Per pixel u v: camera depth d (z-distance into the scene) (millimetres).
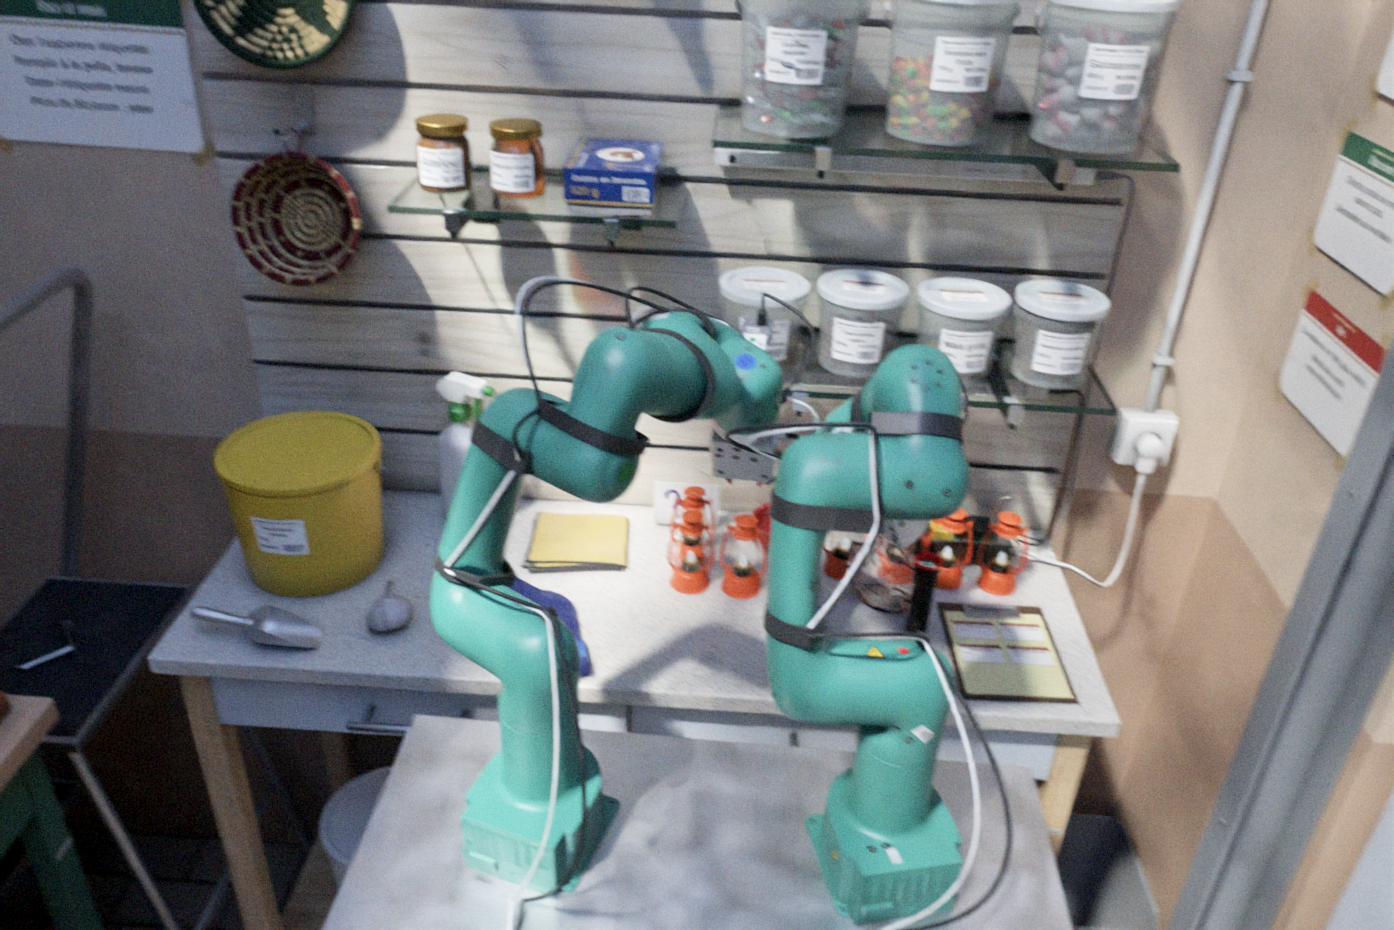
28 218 1613
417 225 1565
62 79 1507
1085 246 1526
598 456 991
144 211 1598
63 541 1797
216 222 1599
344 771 2060
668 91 1453
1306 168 1477
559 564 1619
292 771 2158
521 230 1560
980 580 1624
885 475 973
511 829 1093
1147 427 1634
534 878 1110
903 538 1326
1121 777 2043
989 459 1701
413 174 1528
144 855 2216
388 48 1446
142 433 1787
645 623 1521
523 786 1108
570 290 1601
